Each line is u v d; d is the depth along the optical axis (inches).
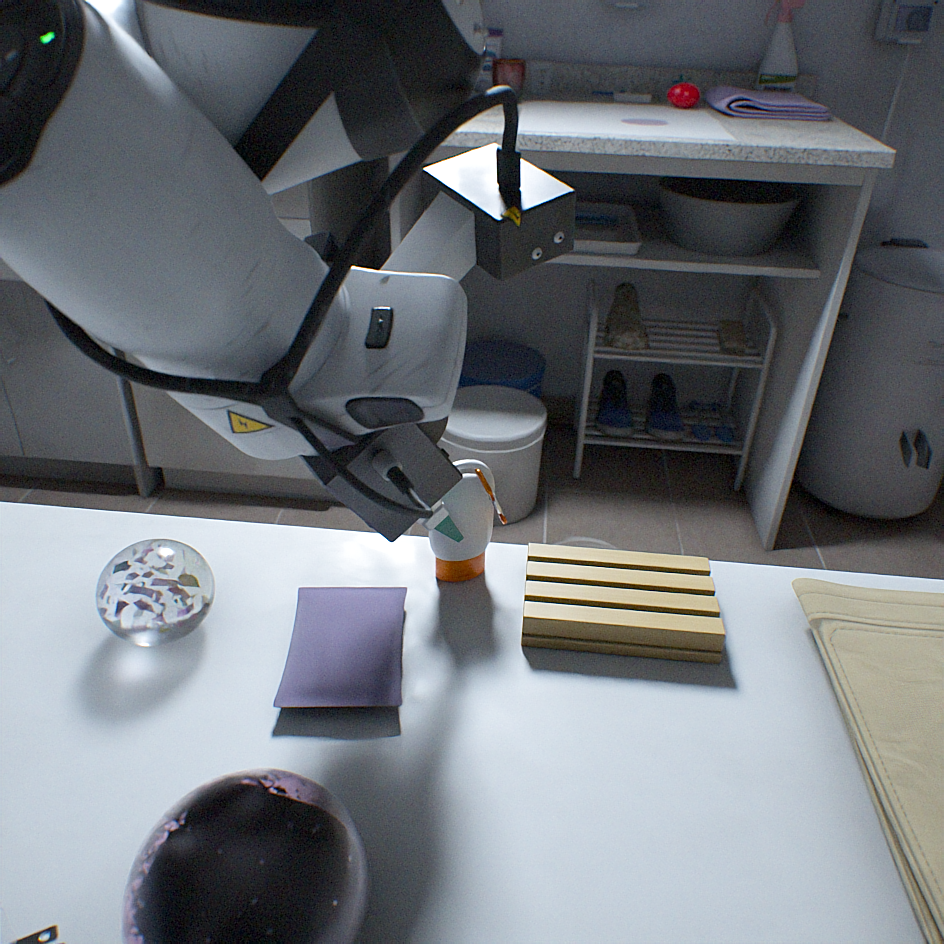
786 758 17.06
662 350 79.45
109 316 11.19
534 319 90.43
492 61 68.07
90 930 13.62
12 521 23.30
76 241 10.14
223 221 11.11
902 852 14.73
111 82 9.67
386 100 12.00
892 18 70.05
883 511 78.05
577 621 19.18
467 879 14.58
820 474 80.09
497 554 22.68
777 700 18.41
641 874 14.77
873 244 82.74
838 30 73.36
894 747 15.96
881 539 78.14
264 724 17.40
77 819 15.36
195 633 19.67
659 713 17.99
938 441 74.34
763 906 14.33
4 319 70.75
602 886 14.55
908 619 19.36
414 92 11.99
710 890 14.55
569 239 15.49
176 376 12.16
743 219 66.04
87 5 9.83
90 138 9.58
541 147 58.05
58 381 73.51
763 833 15.55
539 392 86.54
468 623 20.26
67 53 9.45
